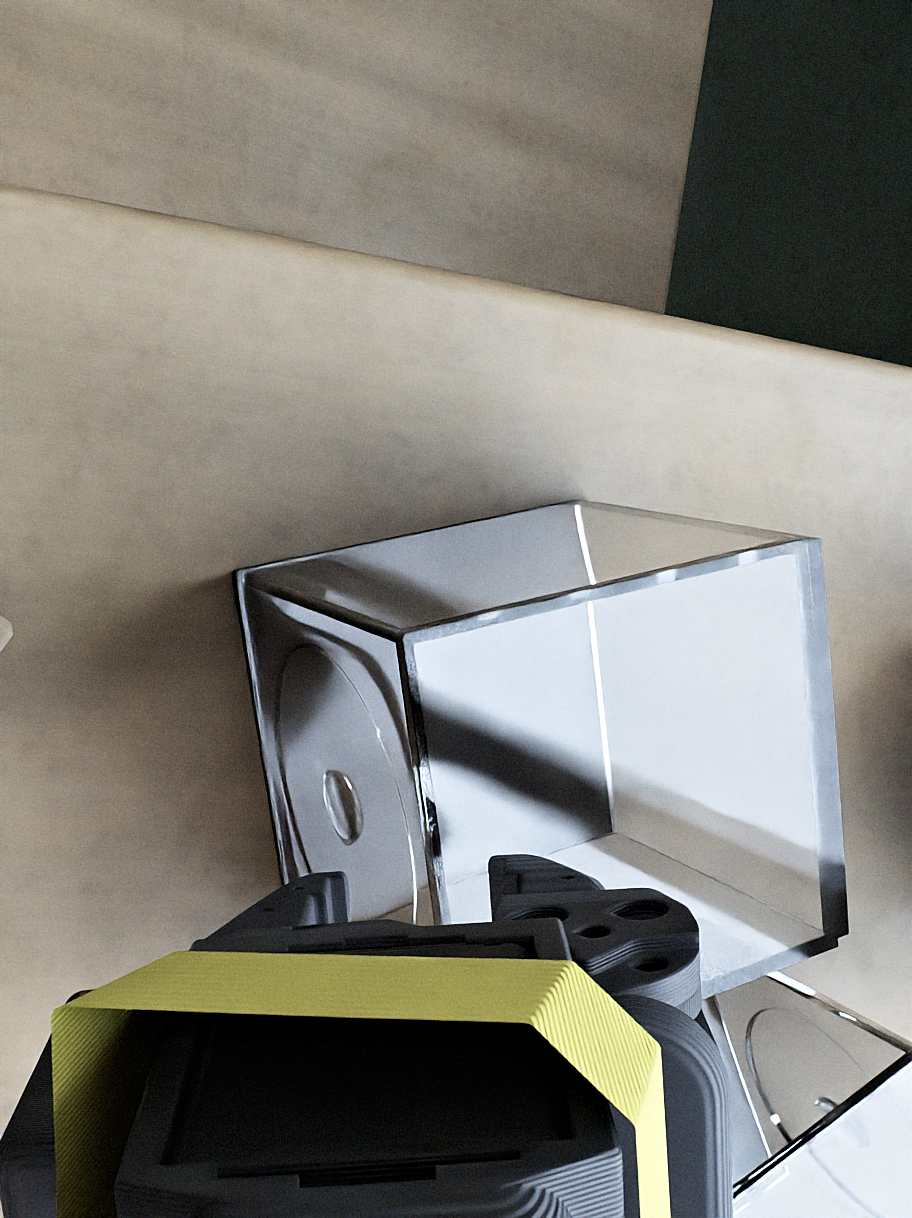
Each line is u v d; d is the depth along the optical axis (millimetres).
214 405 297
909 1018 402
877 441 371
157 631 298
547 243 646
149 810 302
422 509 319
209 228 293
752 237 987
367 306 308
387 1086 102
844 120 918
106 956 302
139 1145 96
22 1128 138
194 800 306
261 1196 90
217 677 304
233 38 576
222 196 582
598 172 653
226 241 294
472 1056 106
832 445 365
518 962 116
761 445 356
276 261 298
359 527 314
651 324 339
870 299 887
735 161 1009
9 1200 137
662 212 669
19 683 287
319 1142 95
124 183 565
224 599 303
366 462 312
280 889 219
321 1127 97
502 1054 106
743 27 1013
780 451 358
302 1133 96
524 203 639
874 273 886
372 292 308
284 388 303
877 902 391
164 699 300
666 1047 136
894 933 396
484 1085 101
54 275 280
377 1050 107
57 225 279
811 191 940
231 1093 102
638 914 161
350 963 116
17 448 281
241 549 303
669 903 159
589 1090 100
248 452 301
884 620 380
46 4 544
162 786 302
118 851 300
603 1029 107
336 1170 94
